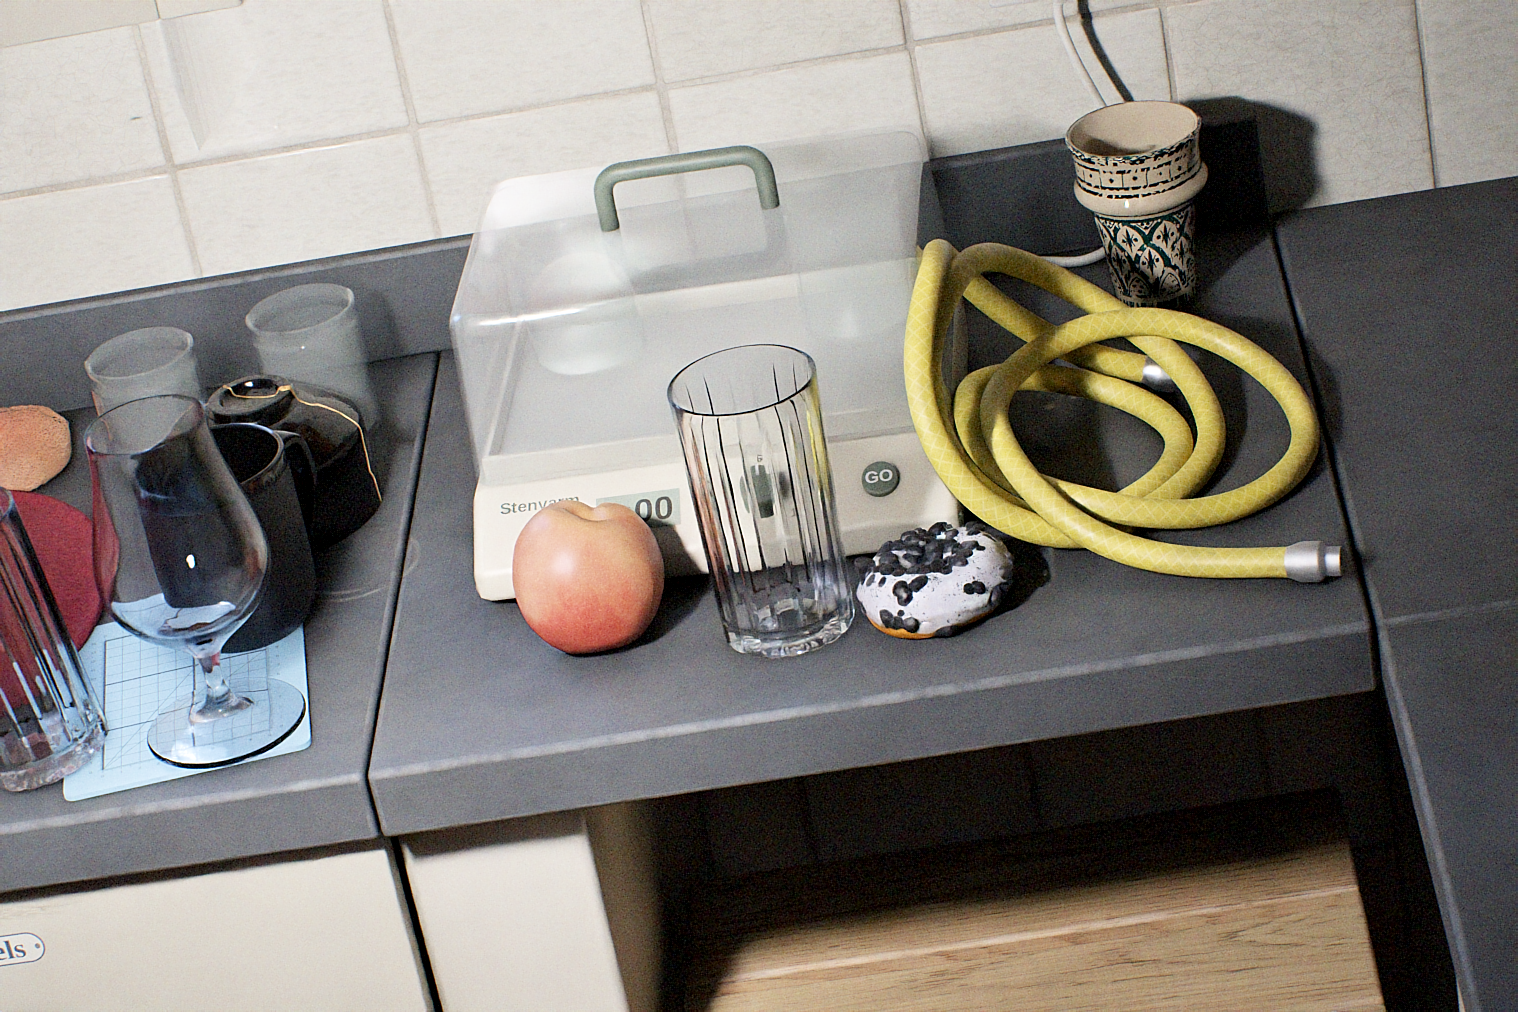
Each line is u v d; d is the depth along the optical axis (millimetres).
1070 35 2386
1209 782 2632
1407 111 2408
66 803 2062
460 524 2257
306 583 2163
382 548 2249
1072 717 2017
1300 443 2134
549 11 2380
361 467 2272
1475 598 1994
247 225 2446
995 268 2179
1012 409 2262
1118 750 2621
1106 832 2344
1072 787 2634
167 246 2453
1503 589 1997
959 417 2151
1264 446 2172
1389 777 2589
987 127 2414
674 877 2424
